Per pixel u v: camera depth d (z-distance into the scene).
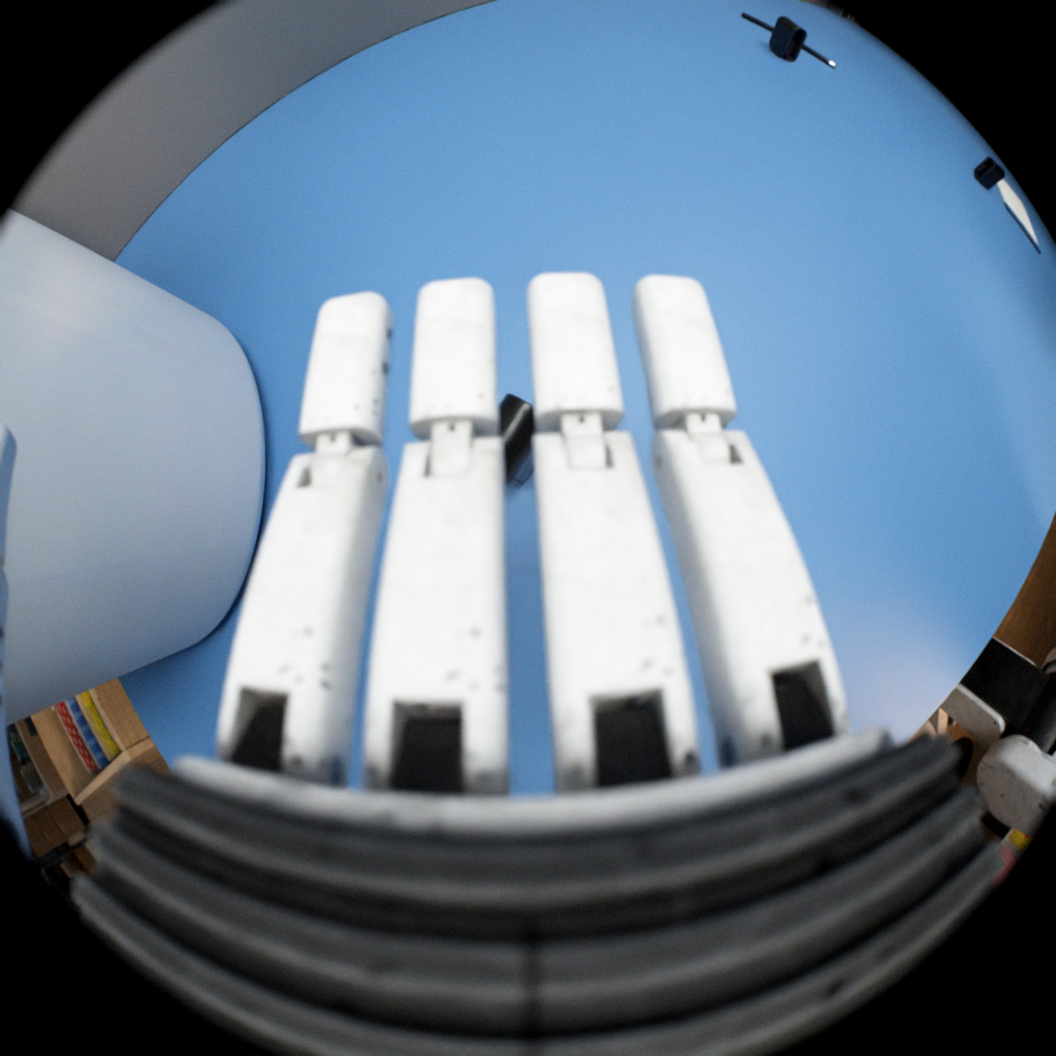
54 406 0.084
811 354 0.220
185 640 0.213
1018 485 0.198
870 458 0.218
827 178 0.209
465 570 0.051
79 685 0.121
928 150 0.182
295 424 0.251
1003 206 0.162
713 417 0.067
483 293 0.070
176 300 0.181
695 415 0.067
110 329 0.112
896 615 0.218
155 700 0.275
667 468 0.065
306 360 0.249
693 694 0.234
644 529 0.053
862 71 0.179
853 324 0.216
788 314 0.221
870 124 0.194
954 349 0.204
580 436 0.066
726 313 0.225
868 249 0.210
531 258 0.234
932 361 0.208
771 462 0.226
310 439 0.069
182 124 0.190
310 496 0.059
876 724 0.221
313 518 0.057
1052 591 0.806
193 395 0.173
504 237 0.235
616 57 0.220
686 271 0.226
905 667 0.218
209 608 0.217
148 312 0.142
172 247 0.262
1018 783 0.150
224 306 0.255
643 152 0.224
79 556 0.105
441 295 0.070
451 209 0.238
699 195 0.222
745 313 0.224
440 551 0.053
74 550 0.102
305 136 0.247
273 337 0.251
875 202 0.205
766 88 0.207
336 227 0.245
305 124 0.247
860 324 0.215
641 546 0.052
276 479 0.253
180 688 0.269
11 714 0.067
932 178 0.188
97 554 0.116
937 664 0.214
